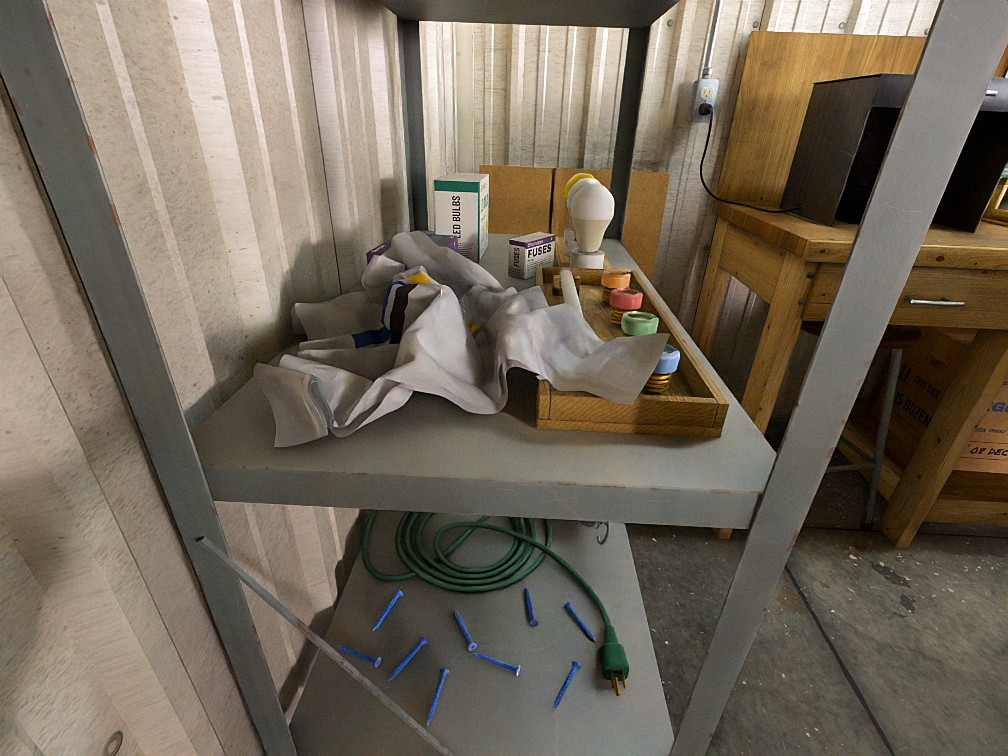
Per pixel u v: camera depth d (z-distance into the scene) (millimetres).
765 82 1354
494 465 307
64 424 243
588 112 1418
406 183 955
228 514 419
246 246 405
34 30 194
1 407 216
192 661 380
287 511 528
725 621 344
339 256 632
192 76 344
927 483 1313
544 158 1497
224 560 330
